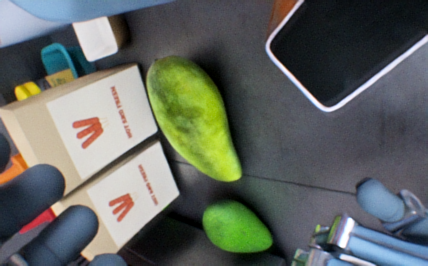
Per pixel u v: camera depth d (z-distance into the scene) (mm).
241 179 321
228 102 279
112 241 320
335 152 233
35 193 79
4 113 263
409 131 188
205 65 274
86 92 277
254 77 247
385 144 203
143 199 353
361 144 215
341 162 233
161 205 377
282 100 241
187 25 263
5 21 306
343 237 144
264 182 301
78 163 279
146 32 300
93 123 288
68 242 87
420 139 185
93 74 317
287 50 206
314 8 180
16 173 336
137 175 344
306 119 235
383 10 156
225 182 341
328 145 234
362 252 137
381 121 197
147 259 370
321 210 271
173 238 397
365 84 181
